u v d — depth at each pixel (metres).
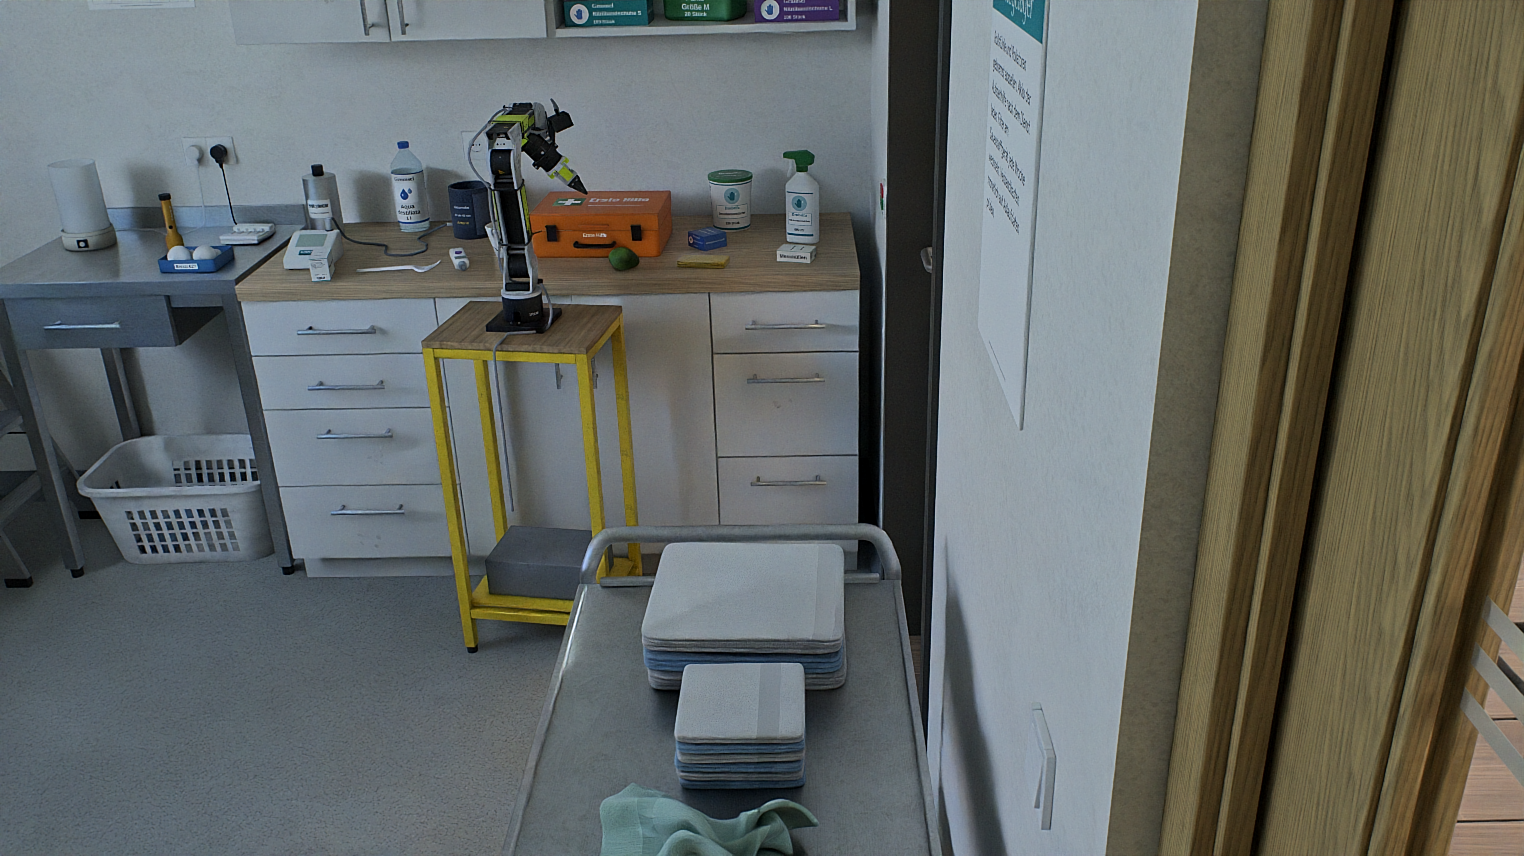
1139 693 0.874
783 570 1.753
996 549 1.430
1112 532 0.897
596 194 3.522
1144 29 0.795
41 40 3.589
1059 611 1.086
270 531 3.634
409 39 3.250
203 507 3.667
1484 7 0.546
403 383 3.350
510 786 2.826
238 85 3.630
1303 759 0.757
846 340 3.277
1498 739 0.594
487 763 2.900
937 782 2.105
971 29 1.565
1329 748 0.720
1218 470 0.781
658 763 1.519
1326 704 0.723
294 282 3.253
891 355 3.008
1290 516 0.731
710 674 1.545
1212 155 0.722
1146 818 0.919
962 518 1.726
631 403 3.361
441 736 2.994
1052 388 1.100
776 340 3.280
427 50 3.581
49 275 3.367
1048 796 1.125
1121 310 0.862
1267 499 0.741
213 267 3.348
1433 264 0.593
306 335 3.299
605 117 3.648
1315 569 0.735
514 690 3.153
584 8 3.269
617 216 3.330
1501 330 0.549
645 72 3.594
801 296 3.230
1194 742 0.837
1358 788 0.683
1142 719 0.883
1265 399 0.716
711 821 1.416
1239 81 0.705
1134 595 0.842
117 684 3.221
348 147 3.698
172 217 3.542
